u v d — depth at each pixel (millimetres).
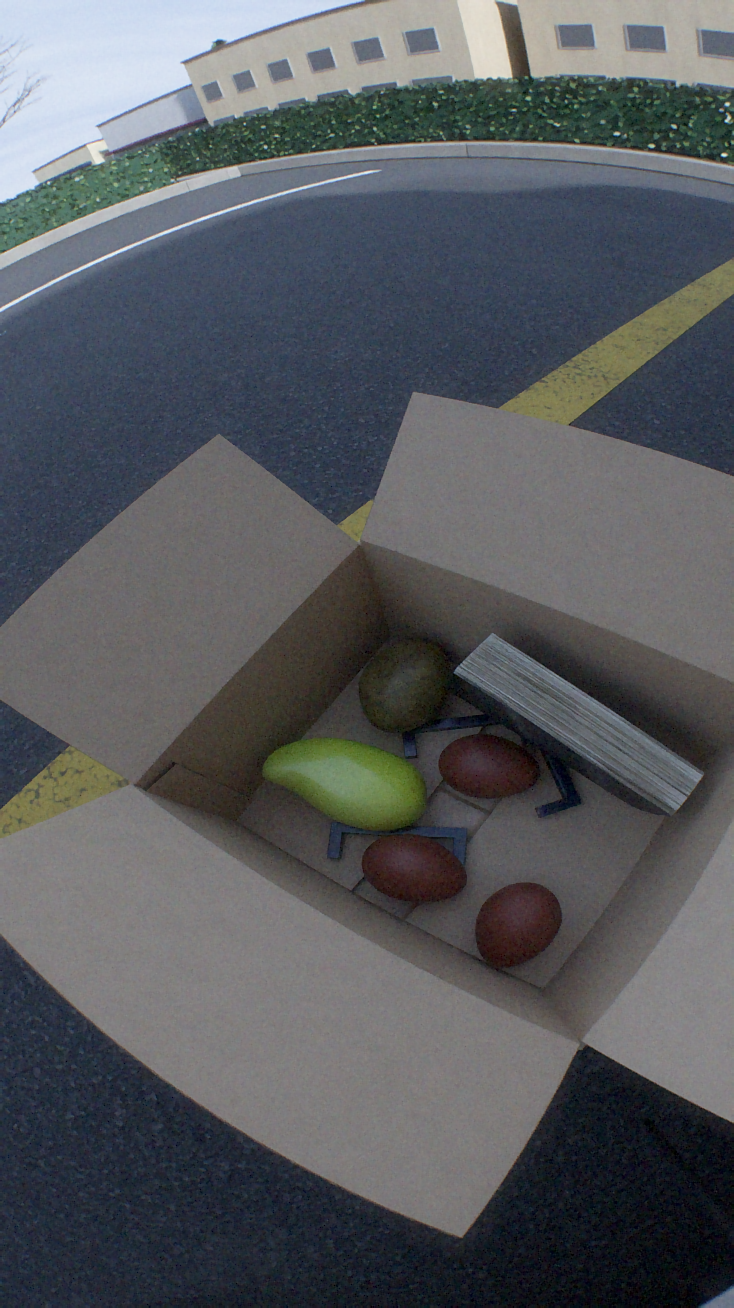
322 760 409
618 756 317
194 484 345
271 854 384
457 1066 183
